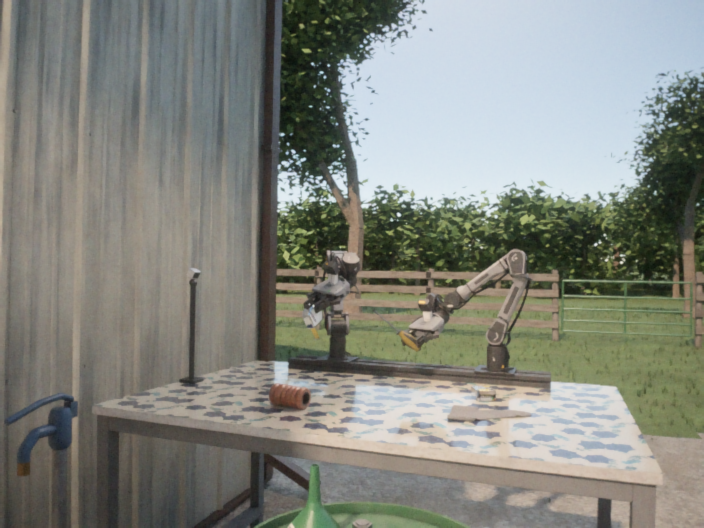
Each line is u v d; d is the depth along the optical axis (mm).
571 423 1461
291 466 3041
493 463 1194
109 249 2039
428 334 1979
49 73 1772
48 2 1760
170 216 2376
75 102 1877
